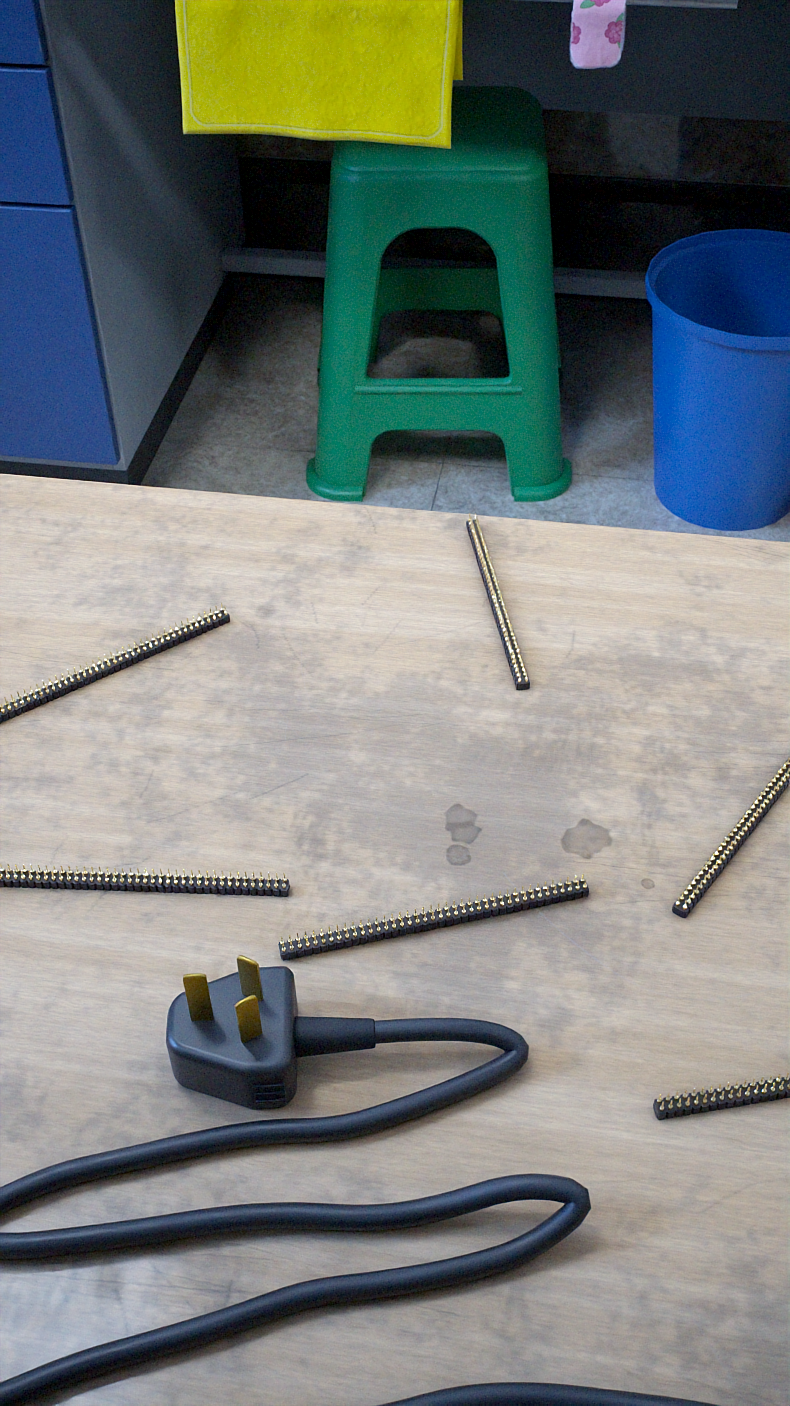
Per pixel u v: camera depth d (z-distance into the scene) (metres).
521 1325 0.380
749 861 0.489
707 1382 0.369
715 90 2.107
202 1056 0.415
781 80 2.081
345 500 2.068
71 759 0.529
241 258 2.317
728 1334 0.377
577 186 2.323
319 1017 0.431
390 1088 0.431
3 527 0.628
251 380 2.301
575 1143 0.417
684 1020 0.445
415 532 0.619
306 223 2.447
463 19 2.098
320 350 2.043
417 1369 0.373
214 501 0.638
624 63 2.102
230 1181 0.411
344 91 1.458
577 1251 0.394
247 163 2.391
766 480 1.937
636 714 0.539
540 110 1.931
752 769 0.518
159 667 0.563
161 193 2.001
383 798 0.512
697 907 0.475
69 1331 0.381
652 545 0.610
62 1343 0.379
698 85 2.106
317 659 0.564
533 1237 0.388
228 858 0.494
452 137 1.844
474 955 0.464
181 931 0.473
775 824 0.500
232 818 0.507
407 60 1.427
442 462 2.133
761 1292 0.385
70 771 0.525
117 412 1.920
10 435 1.945
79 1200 0.407
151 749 0.532
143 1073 0.436
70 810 0.511
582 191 2.327
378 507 0.633
